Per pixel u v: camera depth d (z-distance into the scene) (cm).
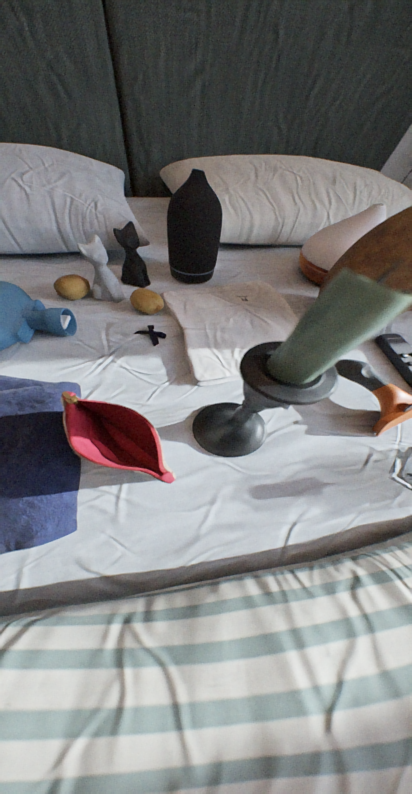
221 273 48.0
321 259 42.4
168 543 22.3
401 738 10.9
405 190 54.1
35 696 10.6
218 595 15.9
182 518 23.6
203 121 57.2
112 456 20.4
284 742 10.5
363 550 20.4
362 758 10.5
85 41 44.1
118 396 30.6
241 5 43.7
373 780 10.4
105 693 10.9
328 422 31.1
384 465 28.5
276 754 10.3
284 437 29.3
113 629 13.5
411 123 67.2
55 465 22.9
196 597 15.8
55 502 21.7
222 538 22.9
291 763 10.3
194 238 35.9
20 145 45.1
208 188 31.9
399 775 10.5
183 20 44.0
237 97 54.6
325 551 23.0
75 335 35.6
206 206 32.5
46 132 53.5
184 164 56.2
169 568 21.3
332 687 11.7
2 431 24.2
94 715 10.3
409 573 17.5
